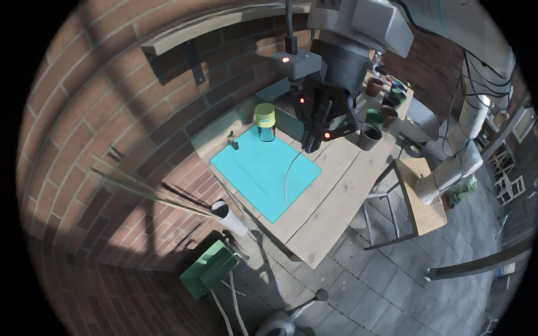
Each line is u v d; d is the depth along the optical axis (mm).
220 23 176
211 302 974
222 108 548
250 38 421
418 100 1303
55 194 133
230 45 393
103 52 131
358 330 817
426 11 61
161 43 136
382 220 1273
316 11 107
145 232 550
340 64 139
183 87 380
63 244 160
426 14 65
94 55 115
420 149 1653
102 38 105
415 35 815
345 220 464
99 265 331
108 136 263
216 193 845
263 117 502
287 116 531
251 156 577
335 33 119
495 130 1071
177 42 153
